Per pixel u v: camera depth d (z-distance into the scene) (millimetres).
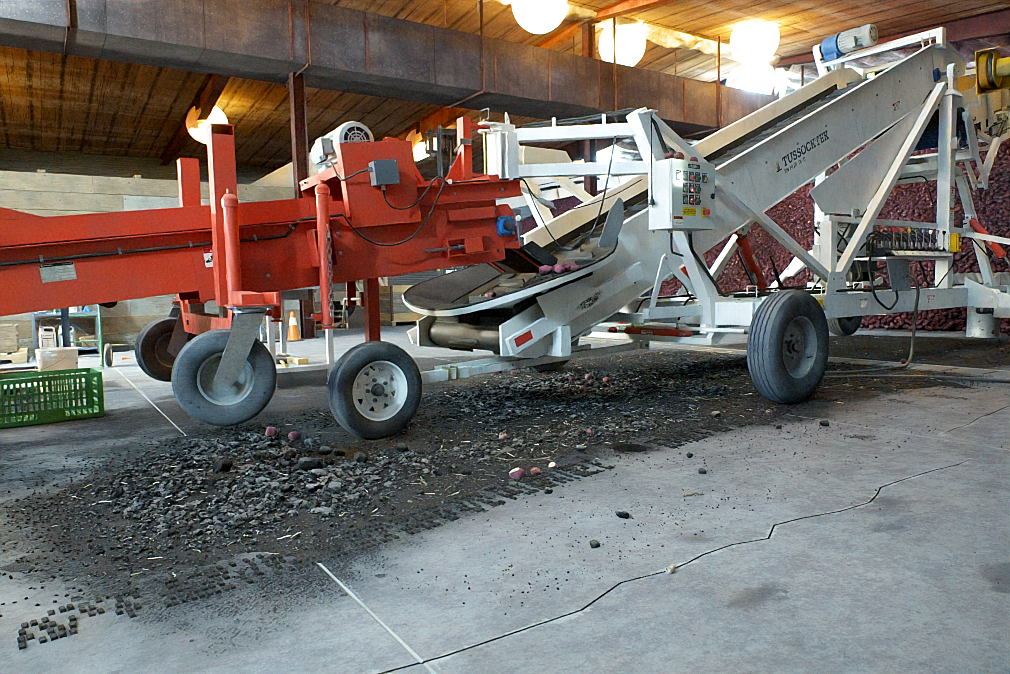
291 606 1817
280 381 6262
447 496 2728
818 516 2409
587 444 3547
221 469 3113
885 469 2973
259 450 3462
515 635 1641
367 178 3728
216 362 2923
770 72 17805
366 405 3769
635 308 5525
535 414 4352
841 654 1525
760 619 1691
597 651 1562
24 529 2460
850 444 3438
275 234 3552
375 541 2257
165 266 3291
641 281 4786
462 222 4119
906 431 3705
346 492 2763
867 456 3194
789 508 2499
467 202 4131
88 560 2159
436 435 3827
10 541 2343
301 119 11343
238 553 2190
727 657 1524
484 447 3440
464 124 4440
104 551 2216
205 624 1729
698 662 1507
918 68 7023
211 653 1590
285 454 3334
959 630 1616
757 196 5525
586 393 4996
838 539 2193
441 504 2637
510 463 3195
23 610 1828
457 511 2551
